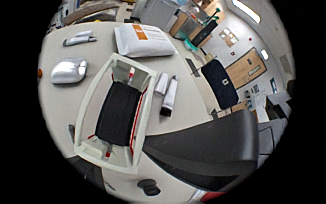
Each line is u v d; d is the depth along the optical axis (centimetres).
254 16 64.0
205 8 161.2
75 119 5.0
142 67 5.6
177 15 179.9
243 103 176.3
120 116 5.4
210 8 159.6
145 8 127.9
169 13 124.9
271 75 85.8
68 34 7.1
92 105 8.3
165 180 5.7
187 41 222.7
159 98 16.2
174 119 15.3
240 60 196.7
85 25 12.4
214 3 138.3
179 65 26.6
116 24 20.7
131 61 5.3
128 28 16.3
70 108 5.1
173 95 17.1
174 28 213.8
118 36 16.0
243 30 155.6
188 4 166.6
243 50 179.4
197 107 20.9
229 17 184.5
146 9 122.4
